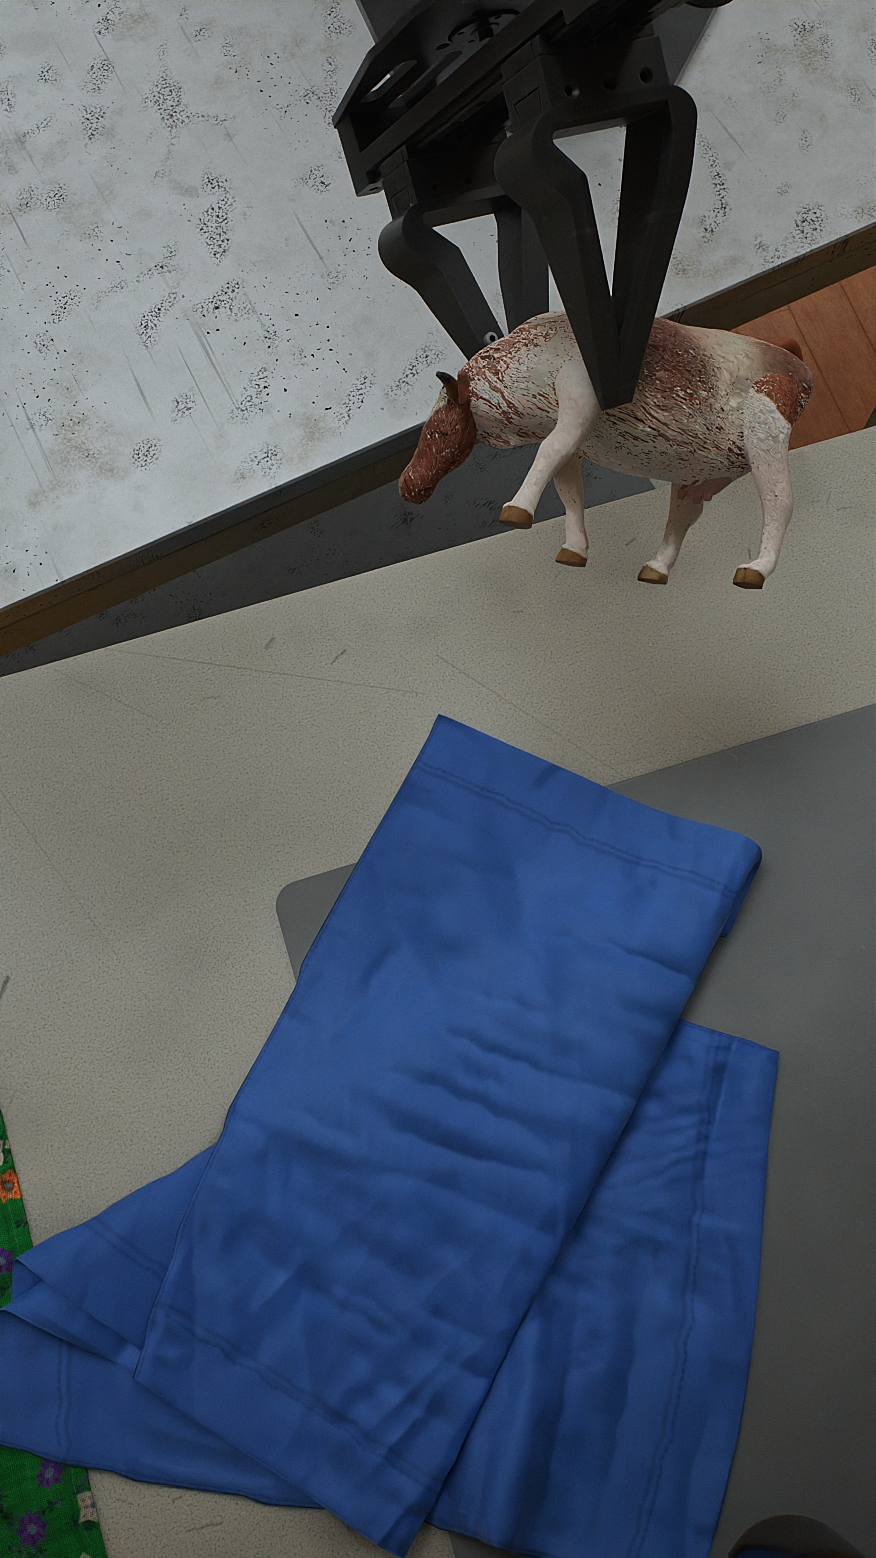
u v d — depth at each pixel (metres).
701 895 0.481
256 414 0.669
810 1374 0.442
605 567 0.548
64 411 0.672
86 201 0.717
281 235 0.706
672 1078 0.474
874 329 1.611
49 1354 0.448
